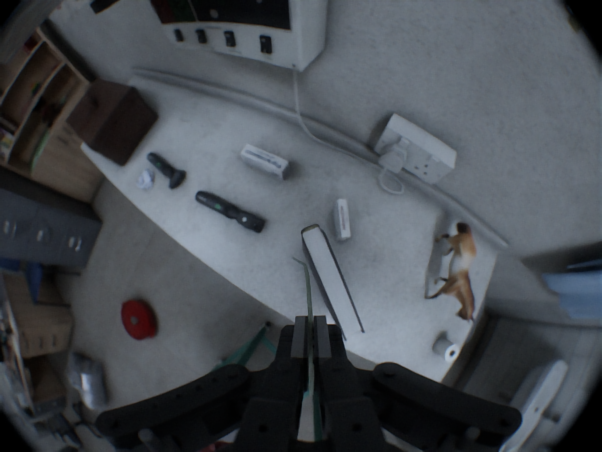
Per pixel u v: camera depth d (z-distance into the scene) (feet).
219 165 1.745
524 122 0.529
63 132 2.786
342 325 0.769
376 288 1.462
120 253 4.224
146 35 1.308
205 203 1.589
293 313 1.460
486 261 1.421
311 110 1.549
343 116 1.418
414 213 1.562
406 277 1.461
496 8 0.224
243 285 1.522
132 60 1.906
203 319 3.824
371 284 1.471
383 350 1.350
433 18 0.466
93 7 0.223
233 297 3.899
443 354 1.148
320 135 1.723
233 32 0.772
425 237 1.515
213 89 1.832
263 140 1.771
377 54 0.810
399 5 0.499
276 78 1.378
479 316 2.256
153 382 3.489
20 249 1.933
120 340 3.739
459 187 1.282
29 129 2.079
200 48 0.972
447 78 0.687
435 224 1.531
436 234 1.513
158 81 2.110
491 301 2.744
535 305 1.616
